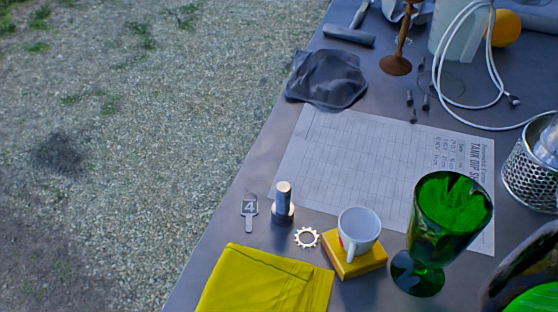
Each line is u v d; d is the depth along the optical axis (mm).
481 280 556
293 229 605
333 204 631
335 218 616
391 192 644
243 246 572
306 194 642
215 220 614
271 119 743
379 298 541
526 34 902
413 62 843
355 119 742
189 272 564
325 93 745
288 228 606
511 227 606
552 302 427
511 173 630
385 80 809
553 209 610
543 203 607
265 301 530
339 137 715
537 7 956
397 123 736
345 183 655
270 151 697
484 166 676
